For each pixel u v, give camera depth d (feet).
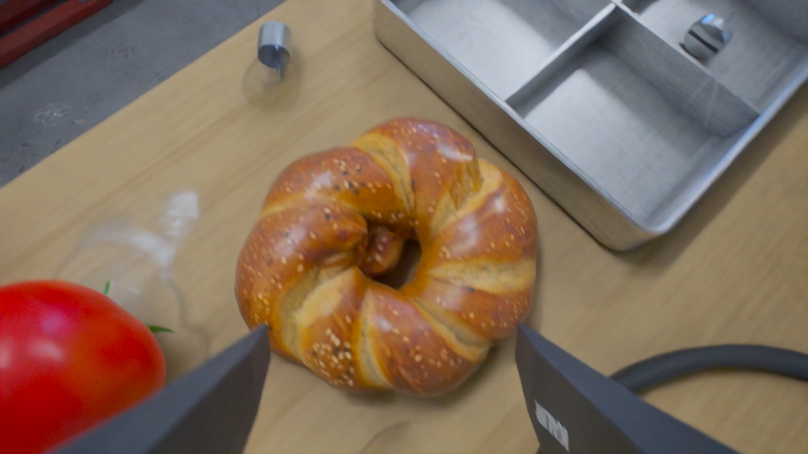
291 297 0.522
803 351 0.618
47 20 4.084
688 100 0.701
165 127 0.691
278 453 0.555
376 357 0.509
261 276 0.519
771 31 0.777
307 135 0.696
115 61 4.102
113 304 0.473
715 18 0.707
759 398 0.596
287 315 0.530
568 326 0.617
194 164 0.674
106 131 0.686
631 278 0.642
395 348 0.504
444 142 0.571
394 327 0.509
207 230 0.642
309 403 0.574
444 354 0.508
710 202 0.684
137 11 4.288
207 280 0.619
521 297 0.537
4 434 0.370
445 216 0.559
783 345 0.619
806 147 0.721
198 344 0.592
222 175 0.670
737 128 0.671
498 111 0.623
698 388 0.597
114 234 0.635
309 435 0.562
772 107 0.627
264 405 0.572
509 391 0.587
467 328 0.515
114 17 4.257
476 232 0.536
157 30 4.227
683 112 0.718
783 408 0.593
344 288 0.527
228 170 0.672
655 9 0.784
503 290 0.525
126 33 4.204
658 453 0.232
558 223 0.665
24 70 4.038
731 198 0.688
